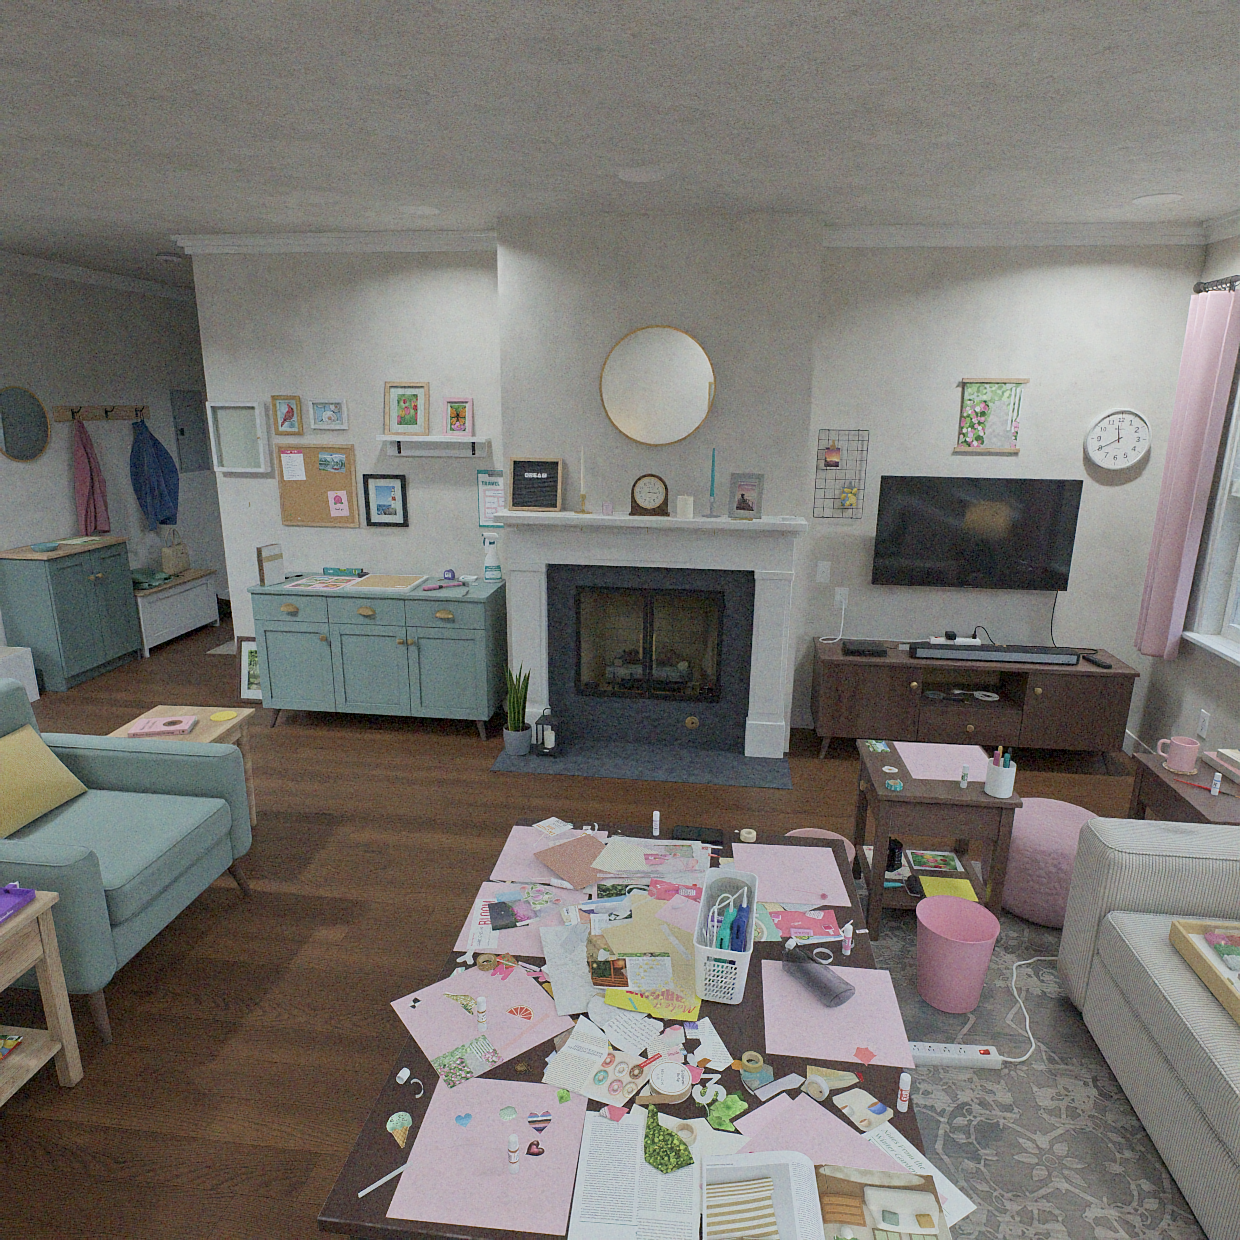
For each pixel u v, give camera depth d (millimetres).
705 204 3551
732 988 1887
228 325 4489
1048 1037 2390
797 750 4368
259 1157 1993
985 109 2361
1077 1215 1863
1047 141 2641
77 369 5547
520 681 4342
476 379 4403
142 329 6148
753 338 3846
